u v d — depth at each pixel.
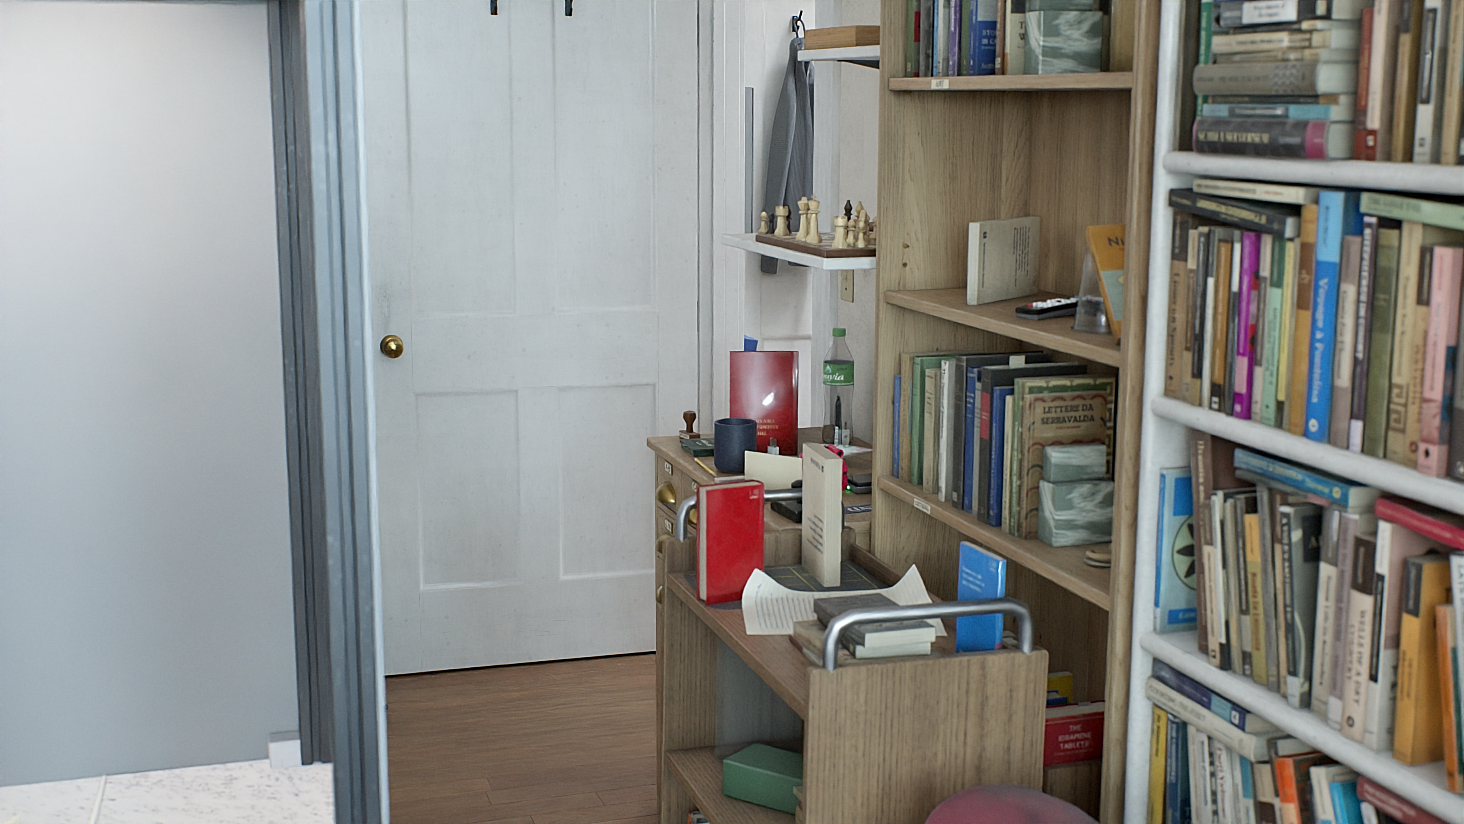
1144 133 2.081
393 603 4.696
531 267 4.644
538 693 4.609
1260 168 1.846
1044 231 2.863
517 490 4.749
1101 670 2.762
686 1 4.638
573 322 4.703
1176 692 2.082
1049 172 2.836
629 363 4.768
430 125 4.514
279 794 2.156
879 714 2.206
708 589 2.623
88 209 2.090
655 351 4.783
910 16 2.766
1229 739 1.976
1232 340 1.927
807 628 2.406
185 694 2.225
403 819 3.802
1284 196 1.818
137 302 2.125
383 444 4.613
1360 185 1.700
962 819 1.990
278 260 2.153
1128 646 2.201
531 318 4.668
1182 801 2.112
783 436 3.510
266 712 2.261
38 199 2.072
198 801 2.134
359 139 1.432
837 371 3.601
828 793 2.203
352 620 1.509
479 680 4.711
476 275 4.616
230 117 2.120
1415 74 1.653
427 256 4.571
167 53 2.086
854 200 3.722
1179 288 2.030
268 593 2.234
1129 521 2.169
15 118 2.049
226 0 2.095
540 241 4.639
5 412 2.102
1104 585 2.263
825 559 2.720
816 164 3.877
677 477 3.551
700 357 4.875
